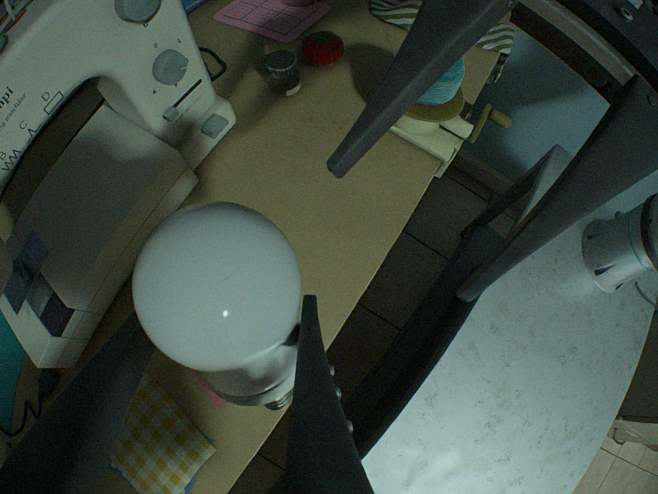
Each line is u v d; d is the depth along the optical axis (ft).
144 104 0.869
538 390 1.519
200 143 1.161
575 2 0.232
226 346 0.214
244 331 0.215
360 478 0.165
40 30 0.403
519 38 2.119
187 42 0.852
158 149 1.015
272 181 1.253
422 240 3.823
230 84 1.396
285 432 3.207
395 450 1.445
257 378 0.271
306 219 1.212
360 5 1.591
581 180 0.250
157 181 1.002
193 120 1.121
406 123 1.235
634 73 0.228
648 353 2.216
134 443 0.958
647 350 2.253
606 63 0.256
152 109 0.908
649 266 1.279
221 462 0.964
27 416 0.940
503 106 2.874
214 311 0.203
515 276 1.699
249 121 1.333
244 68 1.426
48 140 1.330
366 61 1.446
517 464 1.400
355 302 1.131
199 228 0.217
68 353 0.943
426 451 1.441
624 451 2.954
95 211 0.950
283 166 1.272
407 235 3.837
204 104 1.121
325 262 1.169
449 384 1.539
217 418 1.009
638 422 1.840
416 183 1.261
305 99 1.369
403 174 1.271
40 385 0.948
